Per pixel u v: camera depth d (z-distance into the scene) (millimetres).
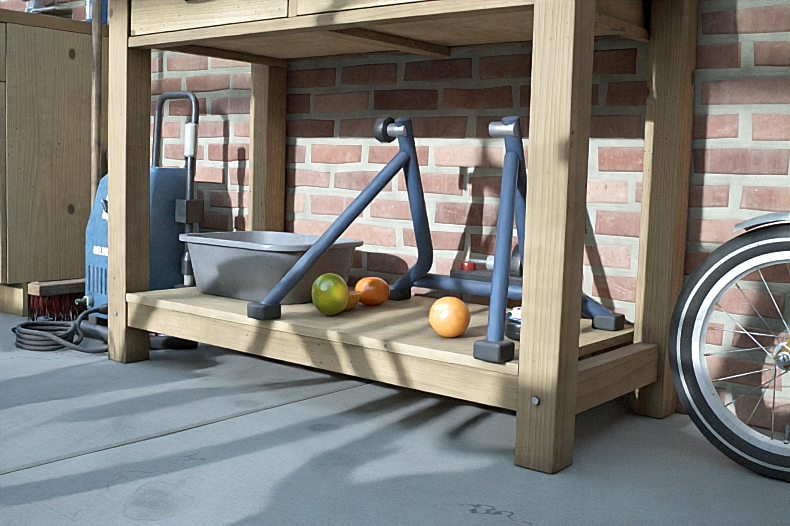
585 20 1322
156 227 2338
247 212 2497
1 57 2470
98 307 2292
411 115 2126
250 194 2361
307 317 1767
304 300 1944
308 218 2353
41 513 1145
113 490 1239
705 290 1407
